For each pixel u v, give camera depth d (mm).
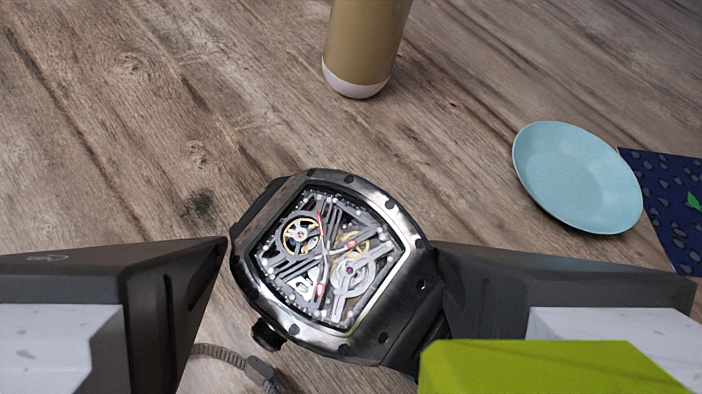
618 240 334
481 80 418
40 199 258
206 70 350
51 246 244
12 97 297
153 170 286
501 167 354
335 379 233
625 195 346
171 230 264
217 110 328
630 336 52
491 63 439
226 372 224
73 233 250
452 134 365
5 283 52
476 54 443
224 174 295
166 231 263
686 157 410
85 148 285
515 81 429
